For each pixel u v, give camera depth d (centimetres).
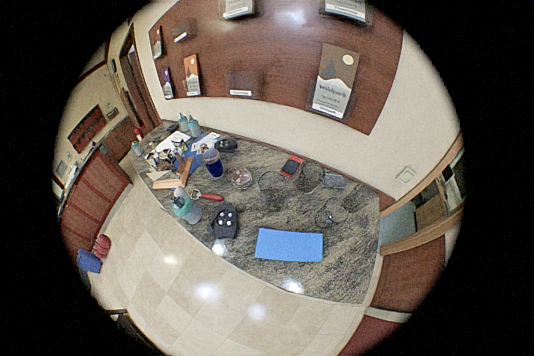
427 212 64.0
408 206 111.6
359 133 31.5
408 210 107.2
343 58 16.4
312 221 35.8
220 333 45.2
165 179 41.4
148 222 114.0
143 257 84.4
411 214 101.0
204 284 80.7
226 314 62.1
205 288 78.1
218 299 72.2
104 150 136.2
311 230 34.0
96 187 73.3
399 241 62.2
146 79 53.8
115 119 151.3
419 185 22.1
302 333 44.2
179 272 84.3
